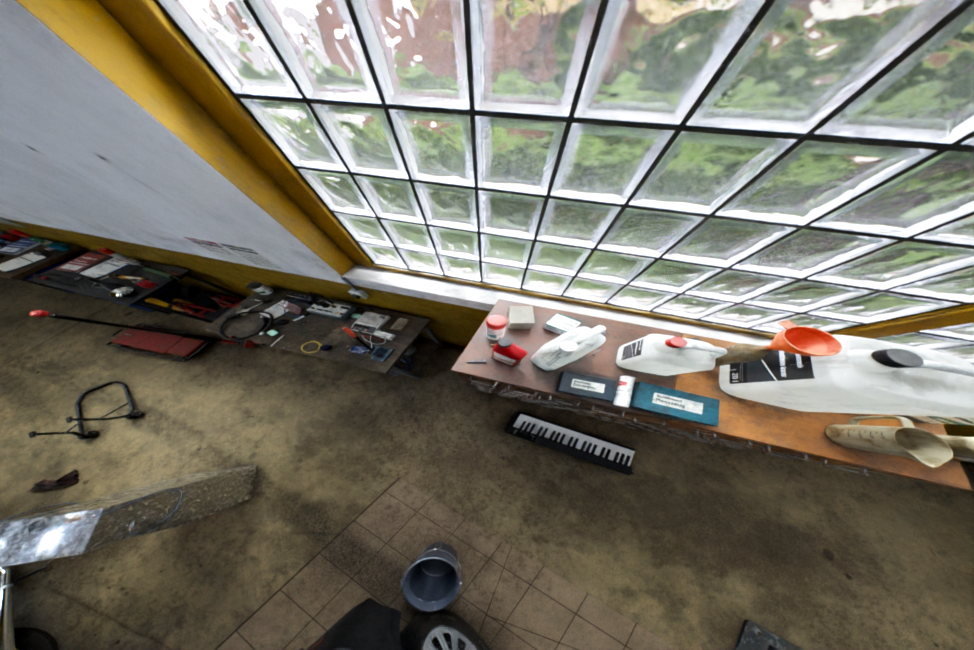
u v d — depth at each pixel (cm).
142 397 221.9
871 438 65.6
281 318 171.7
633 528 167.2
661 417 78.1
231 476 170.9
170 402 219.1
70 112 63.2
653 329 96.8
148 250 177.1
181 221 113.4
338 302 179.3
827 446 73.3
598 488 180.1
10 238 217.8
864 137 41.1
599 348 92.3
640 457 191.0
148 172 81.2
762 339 108.7
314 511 174.2
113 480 186.1
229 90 59.2
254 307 177.5
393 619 123.2
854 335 93.1
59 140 75.8
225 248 134.4
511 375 86.6
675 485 180.6
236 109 62.0
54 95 59.0
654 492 178.4
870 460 71.1
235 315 169.1
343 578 154.9
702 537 164.2
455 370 87.9
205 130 66.3
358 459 192.3
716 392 82.7
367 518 171.6
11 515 174.7
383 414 211.3
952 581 151.5
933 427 75.9
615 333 95.9
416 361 218.9
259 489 181.9
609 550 161.1
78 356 246.1
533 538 164.8
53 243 205.4
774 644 137.2
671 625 142.7
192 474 185.1
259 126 67.0
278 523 170.7
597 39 37.6
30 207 145.9
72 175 95.5
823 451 72.6
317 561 159.5
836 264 66.0
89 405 218.3
